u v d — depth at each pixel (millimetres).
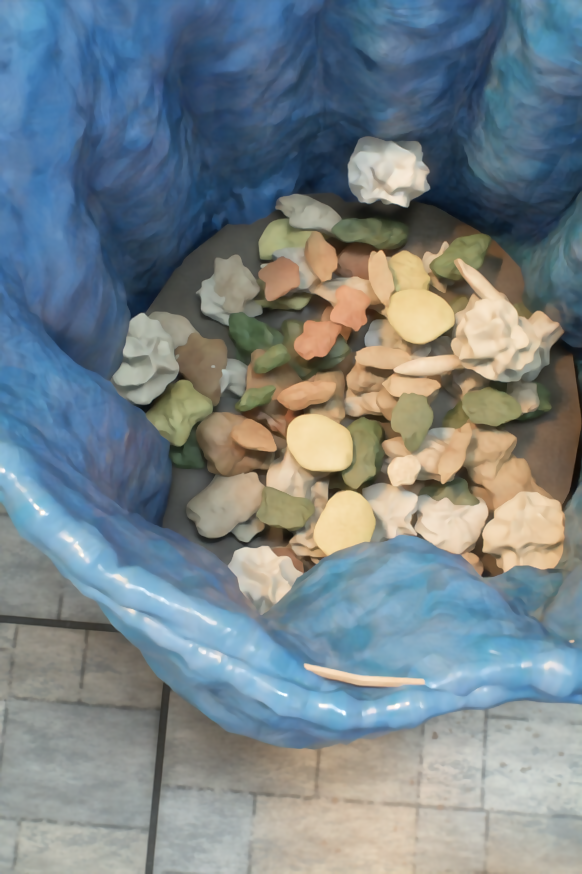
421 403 682
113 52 510
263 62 579
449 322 687
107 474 505
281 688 387
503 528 649
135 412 555
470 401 685
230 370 707
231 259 728
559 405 732
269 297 696
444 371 688
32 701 897
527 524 645
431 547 493
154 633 391
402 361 691
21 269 490
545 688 392
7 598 914
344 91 649
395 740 898
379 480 711
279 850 878
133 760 890
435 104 646
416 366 683
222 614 390
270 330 709
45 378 469
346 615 455
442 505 693
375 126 664
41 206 497
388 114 644
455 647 406
